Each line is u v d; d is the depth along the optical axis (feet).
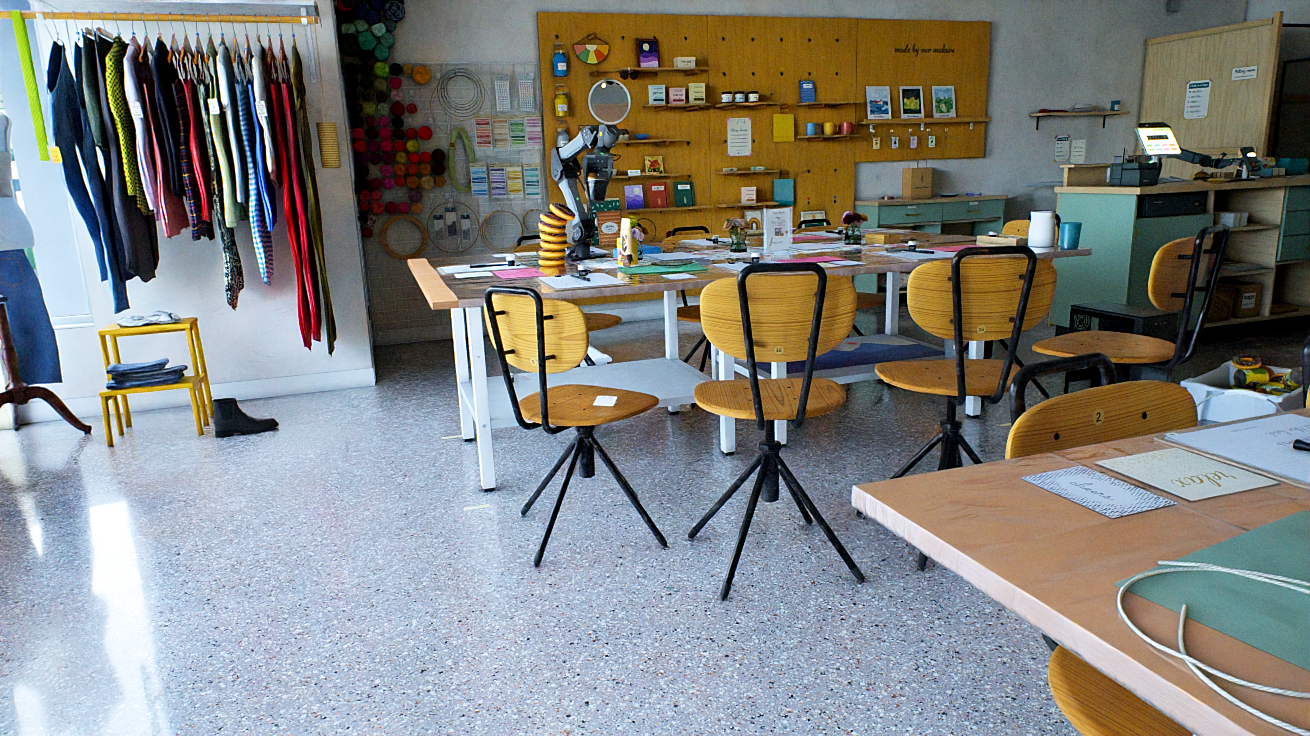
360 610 7.346
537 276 9.713
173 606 7.536
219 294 14.150
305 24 12.869
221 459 11.493
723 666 6.331
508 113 18.800
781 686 6.064
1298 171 17.781
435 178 18.344
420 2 17.768
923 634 6.658
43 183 19.542
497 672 6.361
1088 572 2.424
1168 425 4.032
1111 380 4.110
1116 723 3.358
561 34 18.641
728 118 20.275
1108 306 11.951
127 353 13.891
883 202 20.901
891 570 7.711
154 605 7.566
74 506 9.990
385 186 18.006
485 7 18.197
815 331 6.619
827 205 21.607
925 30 21.482
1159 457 3.286
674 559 8.083
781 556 8.064
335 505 9.728
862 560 7.924
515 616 7.153
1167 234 15.284
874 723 5.630
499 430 12.331
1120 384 3.922
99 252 12.733
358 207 18.201
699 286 8.886
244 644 6.874
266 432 12.653
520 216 19.350
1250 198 16.701
